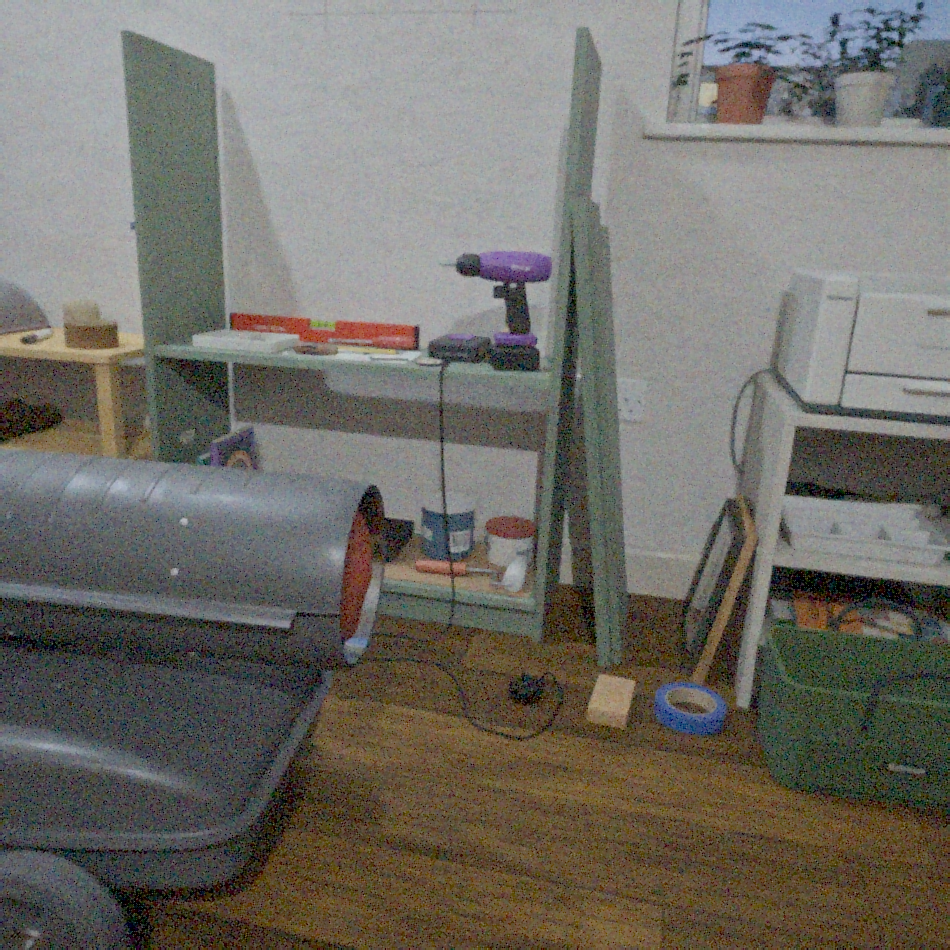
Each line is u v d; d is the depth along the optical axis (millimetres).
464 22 1539
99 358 1564
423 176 1637
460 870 980
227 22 1638
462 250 1662
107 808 763
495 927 901
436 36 1558
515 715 1301
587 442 1354
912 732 1088
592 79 1360
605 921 916
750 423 1621
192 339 1662
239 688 912
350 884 951
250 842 839
